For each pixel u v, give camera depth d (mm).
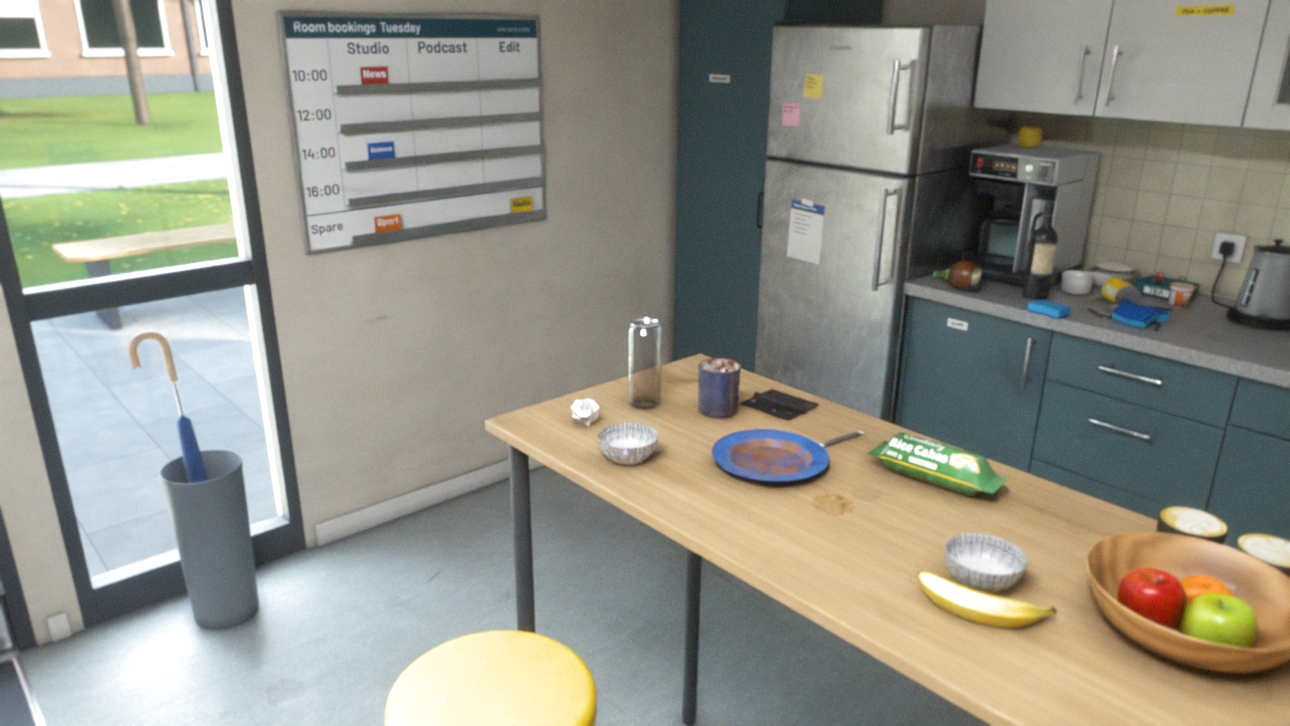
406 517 3357
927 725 2377
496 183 3224
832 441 1643
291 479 3045
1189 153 2887
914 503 1445
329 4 2722
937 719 2397
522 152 3262
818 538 1343
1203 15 2497
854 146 3032
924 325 3074
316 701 2442
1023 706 1013
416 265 3144
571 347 3711
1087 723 989
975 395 2988
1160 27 2582
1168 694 1034
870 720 2392
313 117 2768
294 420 2995
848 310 3201
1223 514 2498
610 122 3541
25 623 2614
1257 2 2400
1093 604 1194
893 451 1515
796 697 2472
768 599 2894
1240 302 2647
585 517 3367
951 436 3092
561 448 1622
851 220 3107
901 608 1183
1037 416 2842
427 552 3136
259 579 2975
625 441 1622
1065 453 2800
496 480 3617
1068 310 2692
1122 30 2657
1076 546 1328
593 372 3829
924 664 1079
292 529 3096
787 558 1292
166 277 2631
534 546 3177
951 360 3026
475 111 3127
